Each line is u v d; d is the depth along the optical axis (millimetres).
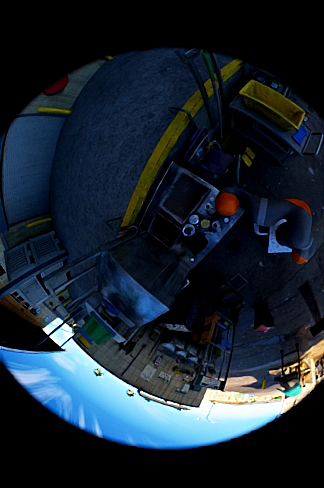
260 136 743
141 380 1569
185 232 1047
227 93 365
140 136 706
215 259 1991
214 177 1012
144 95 471
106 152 895
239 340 2463
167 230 1192
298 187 902
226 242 1800
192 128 673
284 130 355
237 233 1667
